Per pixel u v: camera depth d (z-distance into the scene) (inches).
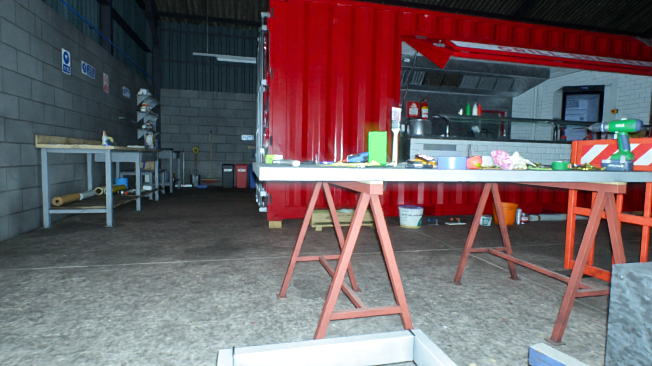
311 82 160.95
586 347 61.38
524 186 192.02
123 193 200.05
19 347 57.77
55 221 160.49
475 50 124.29
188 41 354.09
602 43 196.90
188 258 109.09
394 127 65.89
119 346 58.67
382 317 71.35
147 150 205.11
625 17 393.64
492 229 164.86
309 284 88.97
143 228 151.42
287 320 69.20
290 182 161.49
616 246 64.37
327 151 164.20
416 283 91.24
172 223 163.62
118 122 241.85
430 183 177.61
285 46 155.61
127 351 57.24
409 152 168.61
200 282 88.81
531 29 185.84
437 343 61.70
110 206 153.82
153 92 337.10
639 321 40.45
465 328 67.40
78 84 182.45
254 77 370.24
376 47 166.93
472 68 241.48
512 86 282.60
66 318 68.16
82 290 82.13
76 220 166.12
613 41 199.26
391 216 173.87
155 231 146.05
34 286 83.96
